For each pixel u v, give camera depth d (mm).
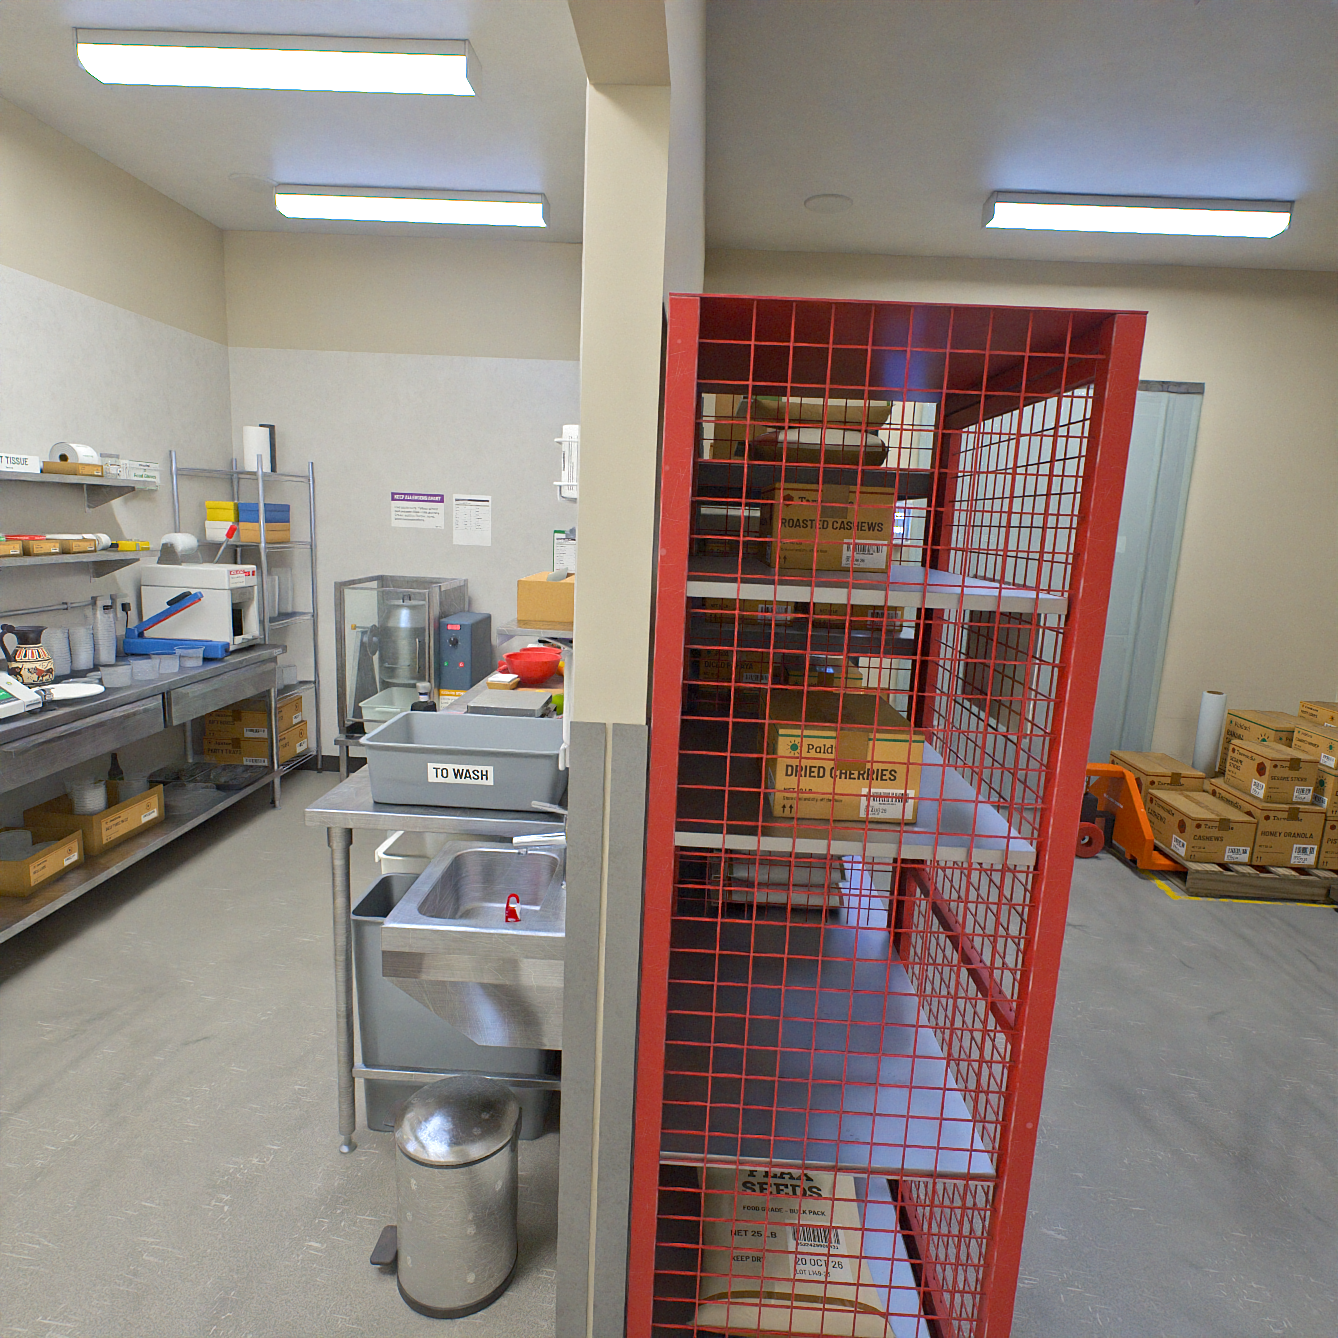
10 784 2618
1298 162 3181
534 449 4707
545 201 3862
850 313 1124
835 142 3191
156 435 4100
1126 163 3257
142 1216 1888
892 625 1960
